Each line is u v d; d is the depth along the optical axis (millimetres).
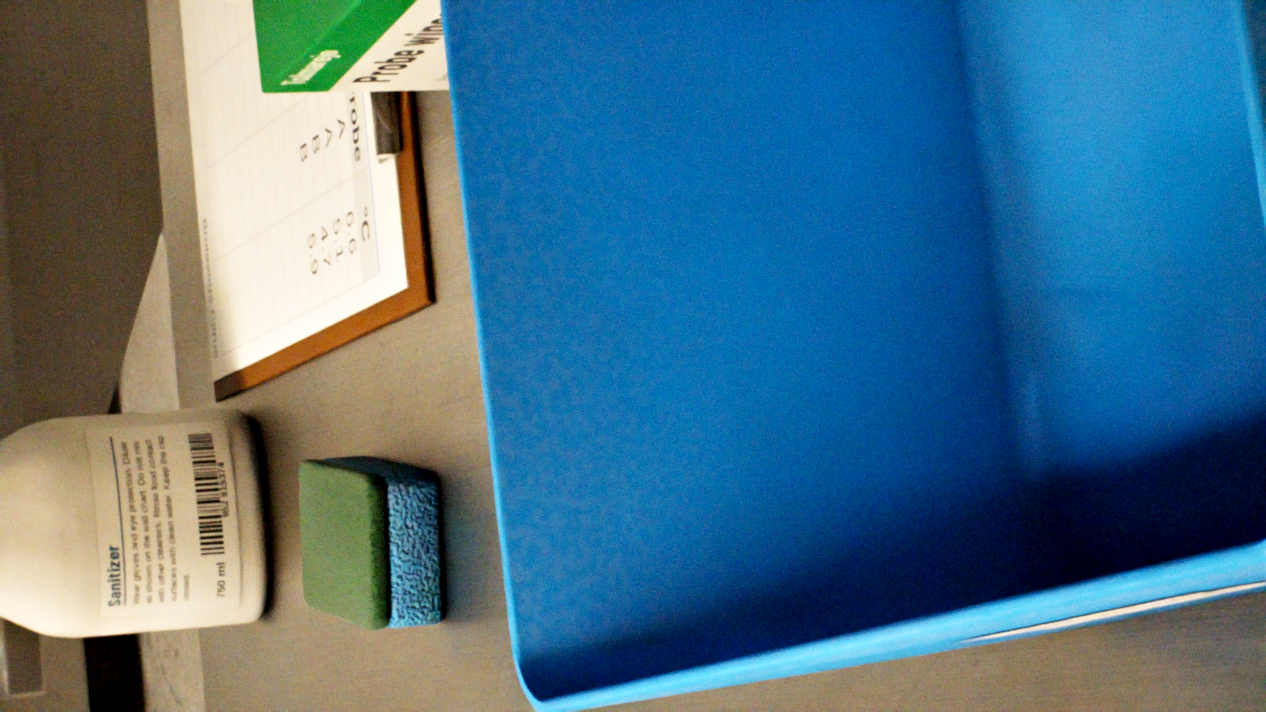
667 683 751
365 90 1262
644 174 873
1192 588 620
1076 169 869
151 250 1982
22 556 1523
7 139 1955
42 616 1531
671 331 868
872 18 905
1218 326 811
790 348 879
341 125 1425
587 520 850
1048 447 890
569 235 863
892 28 906
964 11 913
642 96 877
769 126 888
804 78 894
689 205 876
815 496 874
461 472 1323
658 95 878
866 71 901
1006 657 925
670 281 870
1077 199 870
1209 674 829
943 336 895
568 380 855
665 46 882
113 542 1535
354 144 1410
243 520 1562
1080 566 878
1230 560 536
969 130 909
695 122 881
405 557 1341
